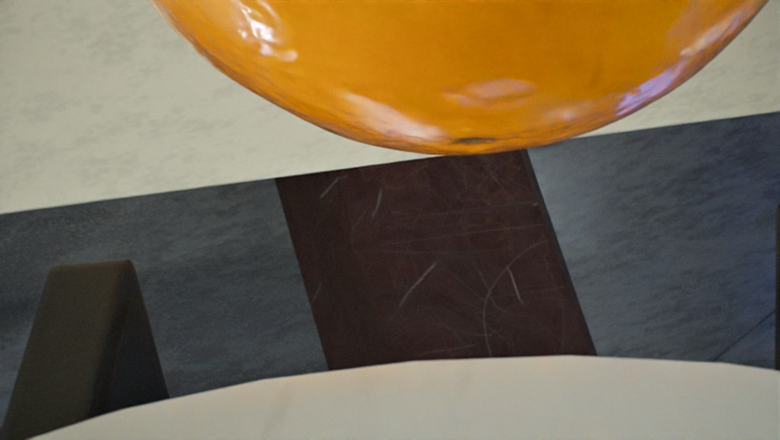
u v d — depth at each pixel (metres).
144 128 0.324
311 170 0.363
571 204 2.633
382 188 0.808
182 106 0.320
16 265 2.254
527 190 0.831
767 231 3.040
